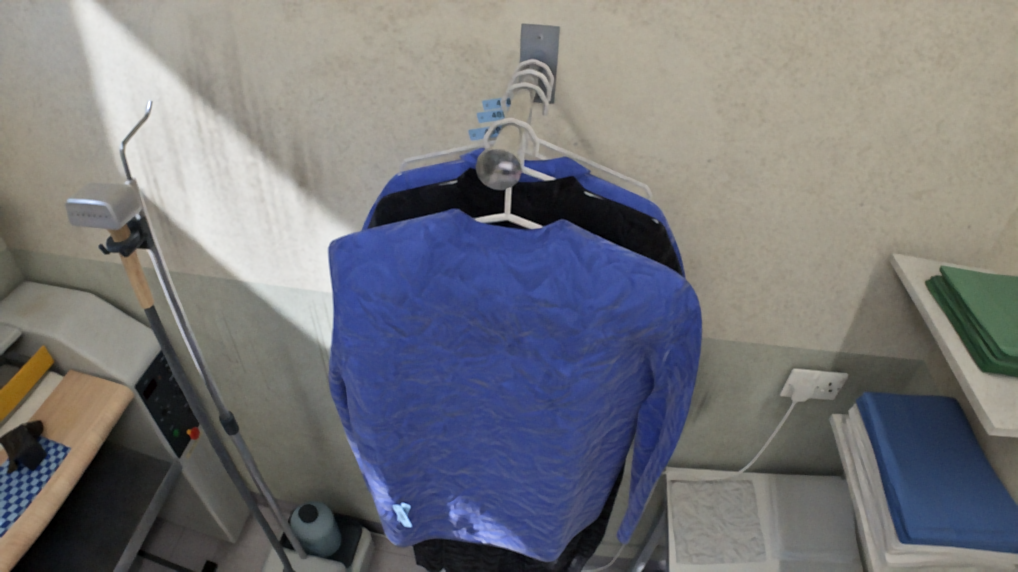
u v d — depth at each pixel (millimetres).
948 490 744
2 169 1134
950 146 776
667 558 1196
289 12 829
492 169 509
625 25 779
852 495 869
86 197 676
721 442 1343
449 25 818
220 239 1166
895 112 767
